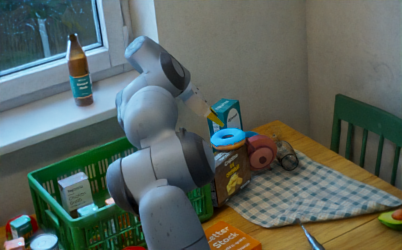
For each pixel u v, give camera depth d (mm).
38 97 2299
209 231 1983
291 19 2490
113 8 2308
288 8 2469
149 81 1813
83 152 2127
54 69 2272
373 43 2267
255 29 2427
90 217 1843
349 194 2112
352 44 2353
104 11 2295
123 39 2361
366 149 2452
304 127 2682
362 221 1995
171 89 1813
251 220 2046
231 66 2425
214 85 2415
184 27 2285
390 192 2103
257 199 2136
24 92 2246
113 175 1479
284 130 2484
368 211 2008
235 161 2125
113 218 1891
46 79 2269
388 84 2265
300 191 2151
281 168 2272
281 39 2496
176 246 1383
